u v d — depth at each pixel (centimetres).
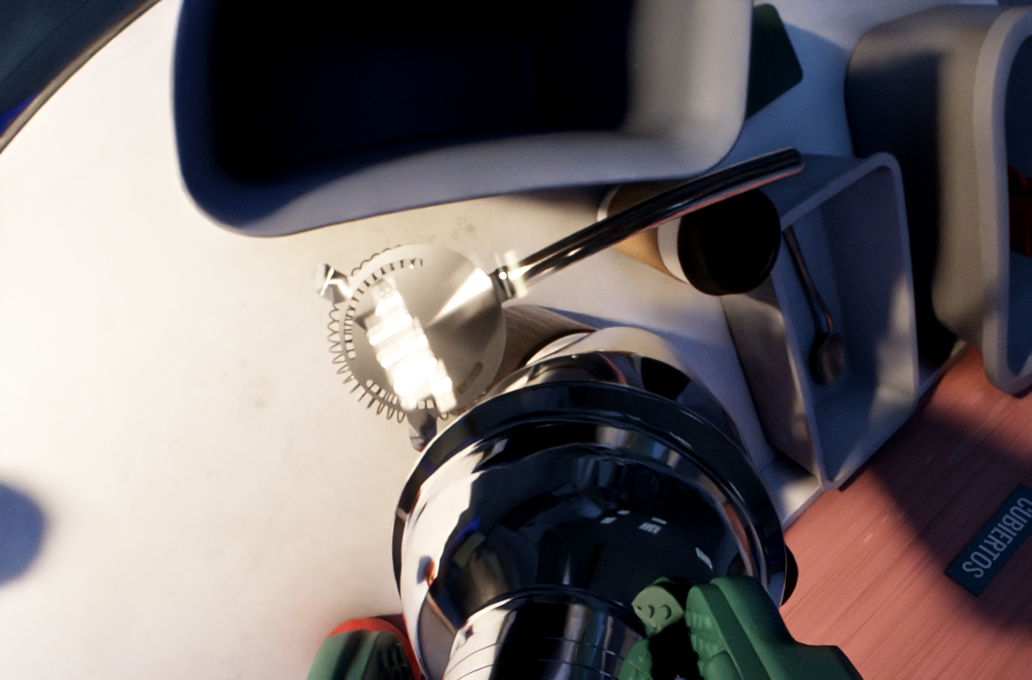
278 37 14.7
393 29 17.8
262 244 22.3
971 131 28.5
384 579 39.8
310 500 32.9
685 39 17.6
